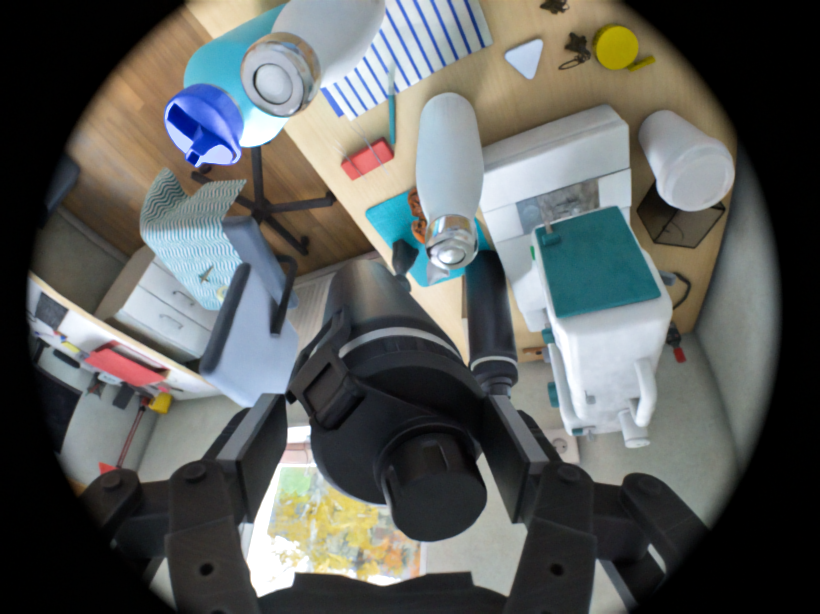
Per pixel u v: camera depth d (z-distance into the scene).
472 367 0.490
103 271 1.659
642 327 0.272
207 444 1.430
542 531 0.054
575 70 0.348
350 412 0.104
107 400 1.549
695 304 0.667
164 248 1.027
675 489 0.623
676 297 0.654
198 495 0.063
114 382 1.433
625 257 0.288
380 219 0.553
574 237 0.328
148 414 1.731
